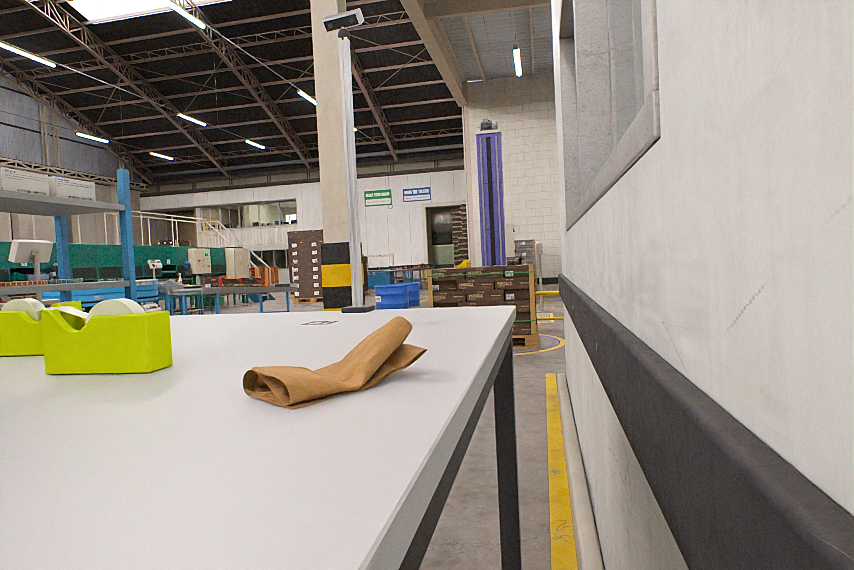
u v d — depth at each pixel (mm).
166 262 12332
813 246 263
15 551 208
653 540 716
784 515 243
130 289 2851
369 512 226
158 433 354
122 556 200
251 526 219
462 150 27271
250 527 218
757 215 329
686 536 422
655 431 528
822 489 264
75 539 215
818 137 254
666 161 557
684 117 482
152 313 582
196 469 286
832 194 244
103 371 580
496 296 5789
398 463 280
